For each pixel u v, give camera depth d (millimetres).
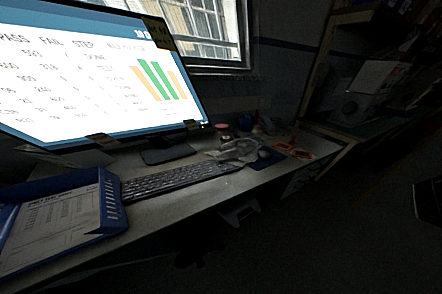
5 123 254
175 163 484
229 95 631
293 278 755
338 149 642
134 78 310
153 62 309
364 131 858
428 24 750
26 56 220
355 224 1044
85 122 316
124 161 476
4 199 308
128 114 351
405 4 541
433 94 2946
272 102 810
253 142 571
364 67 628
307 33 589
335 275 777
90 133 335
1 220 281
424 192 1245
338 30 655
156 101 365
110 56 268
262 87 690
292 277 758
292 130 800
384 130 895
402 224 1068
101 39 248
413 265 841
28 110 259
